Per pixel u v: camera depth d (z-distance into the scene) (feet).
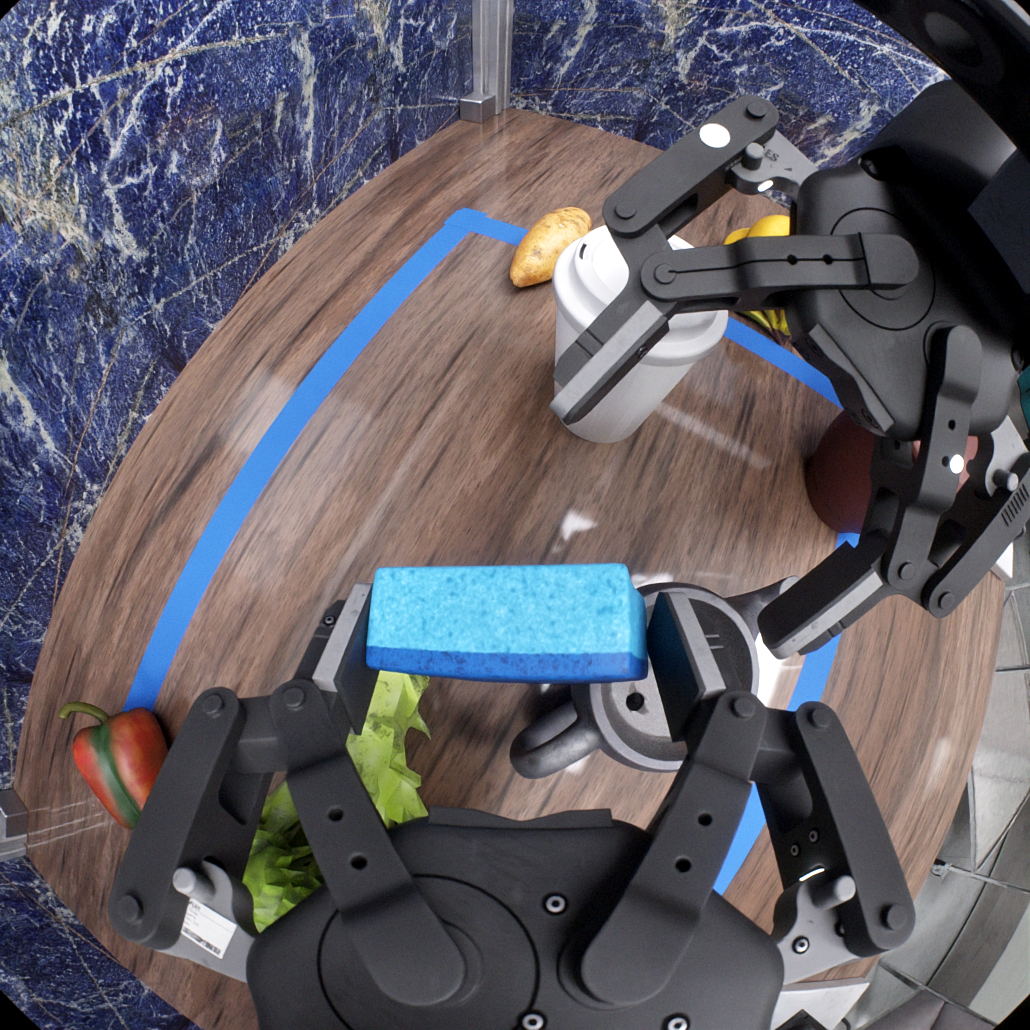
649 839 0.186
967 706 0.800
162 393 1.000
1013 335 0.184
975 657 0.849
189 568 0.869
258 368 1.039
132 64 0.328
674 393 1.053
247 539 0.900
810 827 0.187
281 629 0.845
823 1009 0.445
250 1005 0.482
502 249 1.189
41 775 0.619
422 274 1.147
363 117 1.065
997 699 2.407
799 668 0.854
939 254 0.200
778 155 0.245
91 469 0.836
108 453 0.881
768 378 1.090
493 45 1.159
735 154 0.243
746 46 0.840
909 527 0.266
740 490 0.981
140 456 0.951
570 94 1.383
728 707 0.258
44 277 0.473
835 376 0.302
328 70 0.801
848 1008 0.423
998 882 1.312
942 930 1.964
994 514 0.228
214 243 0.902
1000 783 2.082
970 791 2.118
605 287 0.593
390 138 1.248
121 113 0.401
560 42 1.140
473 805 0.755
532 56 1.247
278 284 1.137
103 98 0.333
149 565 0.863
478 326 1.091
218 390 1.017
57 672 0.739
